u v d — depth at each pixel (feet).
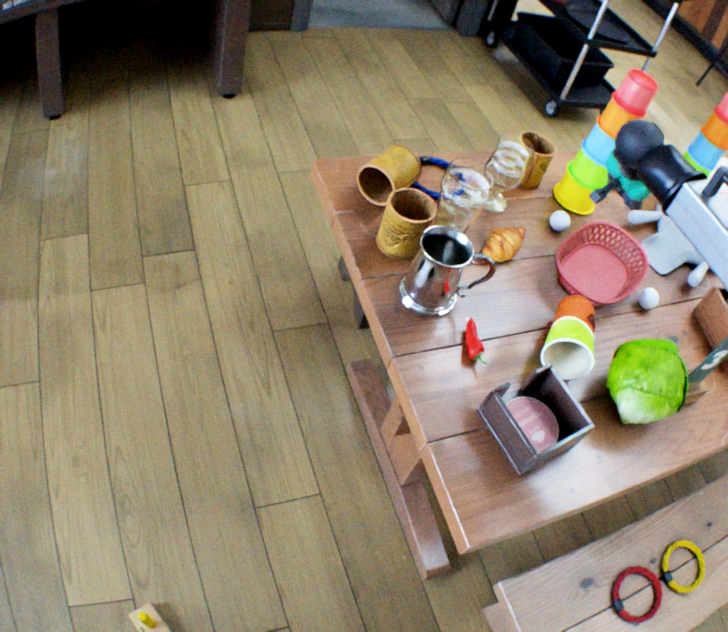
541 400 3.175
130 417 5.240
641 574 3.733
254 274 6.469
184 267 6.338
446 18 10.967
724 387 3.555
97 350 5.551
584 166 3.964
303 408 5.668
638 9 15.282
